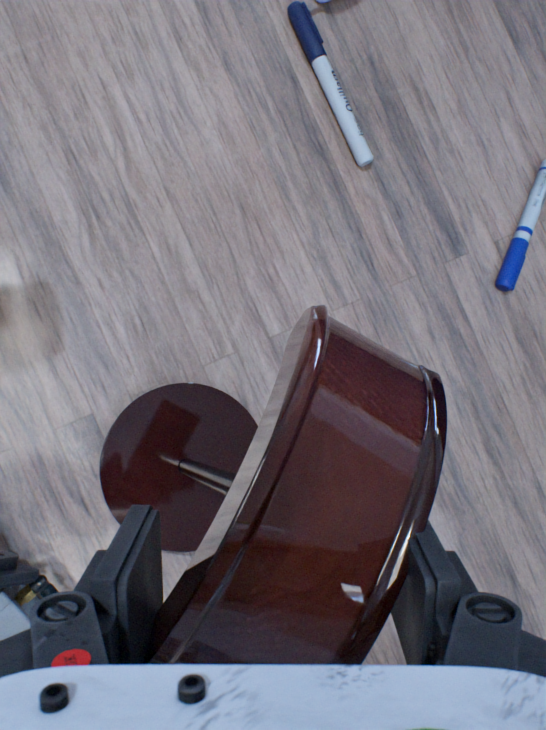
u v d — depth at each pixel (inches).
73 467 15.35
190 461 14.28
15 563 13.15
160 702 3.26
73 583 15.03
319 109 18.49
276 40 18.37
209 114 17.49
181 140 17.16
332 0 19.09
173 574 15.71
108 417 15.73
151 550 5.94
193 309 16.69
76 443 15.44
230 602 5.37
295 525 5.46
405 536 5.69
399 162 19.05
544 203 20.45
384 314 18.28
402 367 6.85
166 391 15.59
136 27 17.19
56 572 14.95
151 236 16.60
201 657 5.56
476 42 20.47
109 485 14.94
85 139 16.41
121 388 15.91
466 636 4.32
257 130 17.84
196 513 15.44
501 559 18.40
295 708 3.21
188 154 17.17
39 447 15.18
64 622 4.46
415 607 5.31
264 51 18.21
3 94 15.95
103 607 4.91
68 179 16.16
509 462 18.88
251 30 18.18
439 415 6.36
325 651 5.58
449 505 18.13
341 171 18.45
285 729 3.03
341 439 5.77
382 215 18.66
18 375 15.25
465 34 20.38
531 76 20.96
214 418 15.85
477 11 20.65
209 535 5.73
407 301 18.55
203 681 3.31
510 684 3.47
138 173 16.71
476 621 4.50
